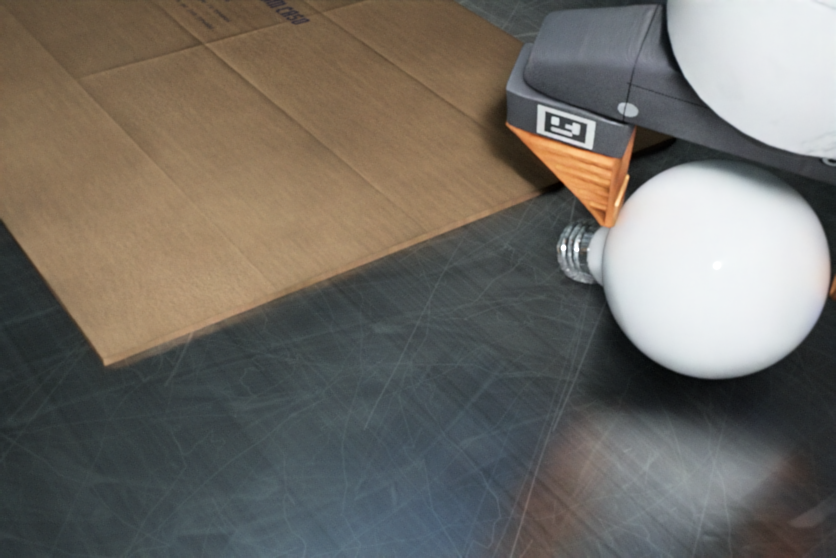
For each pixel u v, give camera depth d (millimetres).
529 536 379
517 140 566
